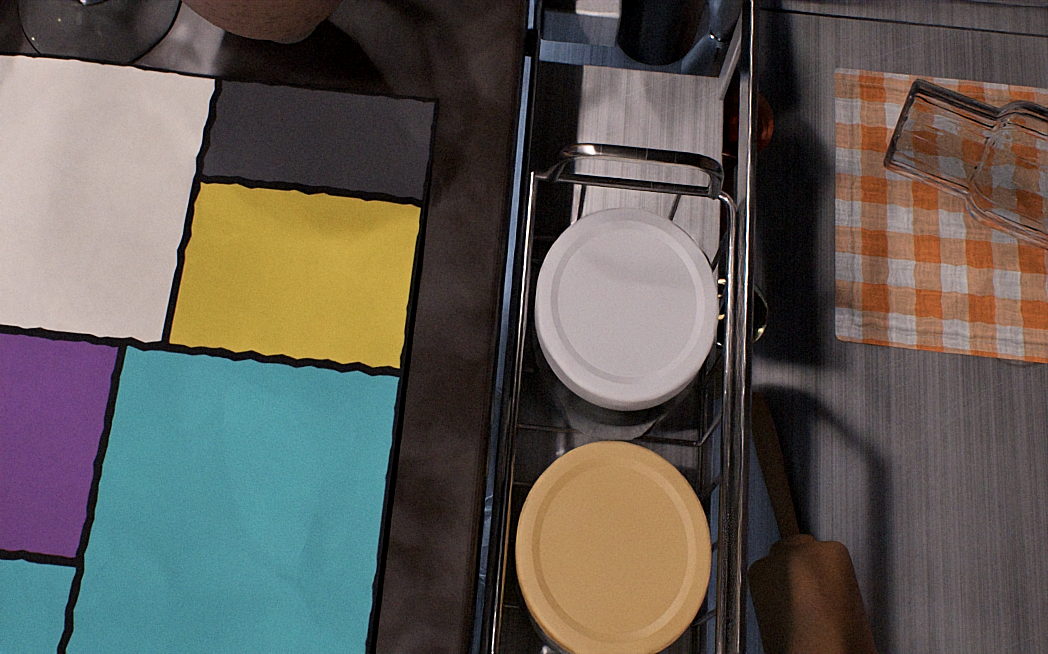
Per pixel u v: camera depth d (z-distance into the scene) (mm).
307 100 450
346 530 397
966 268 749
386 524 402
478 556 425
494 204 438
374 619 392
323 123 446
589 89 538
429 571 397
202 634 386
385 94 451
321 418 409
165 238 428
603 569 409
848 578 635
